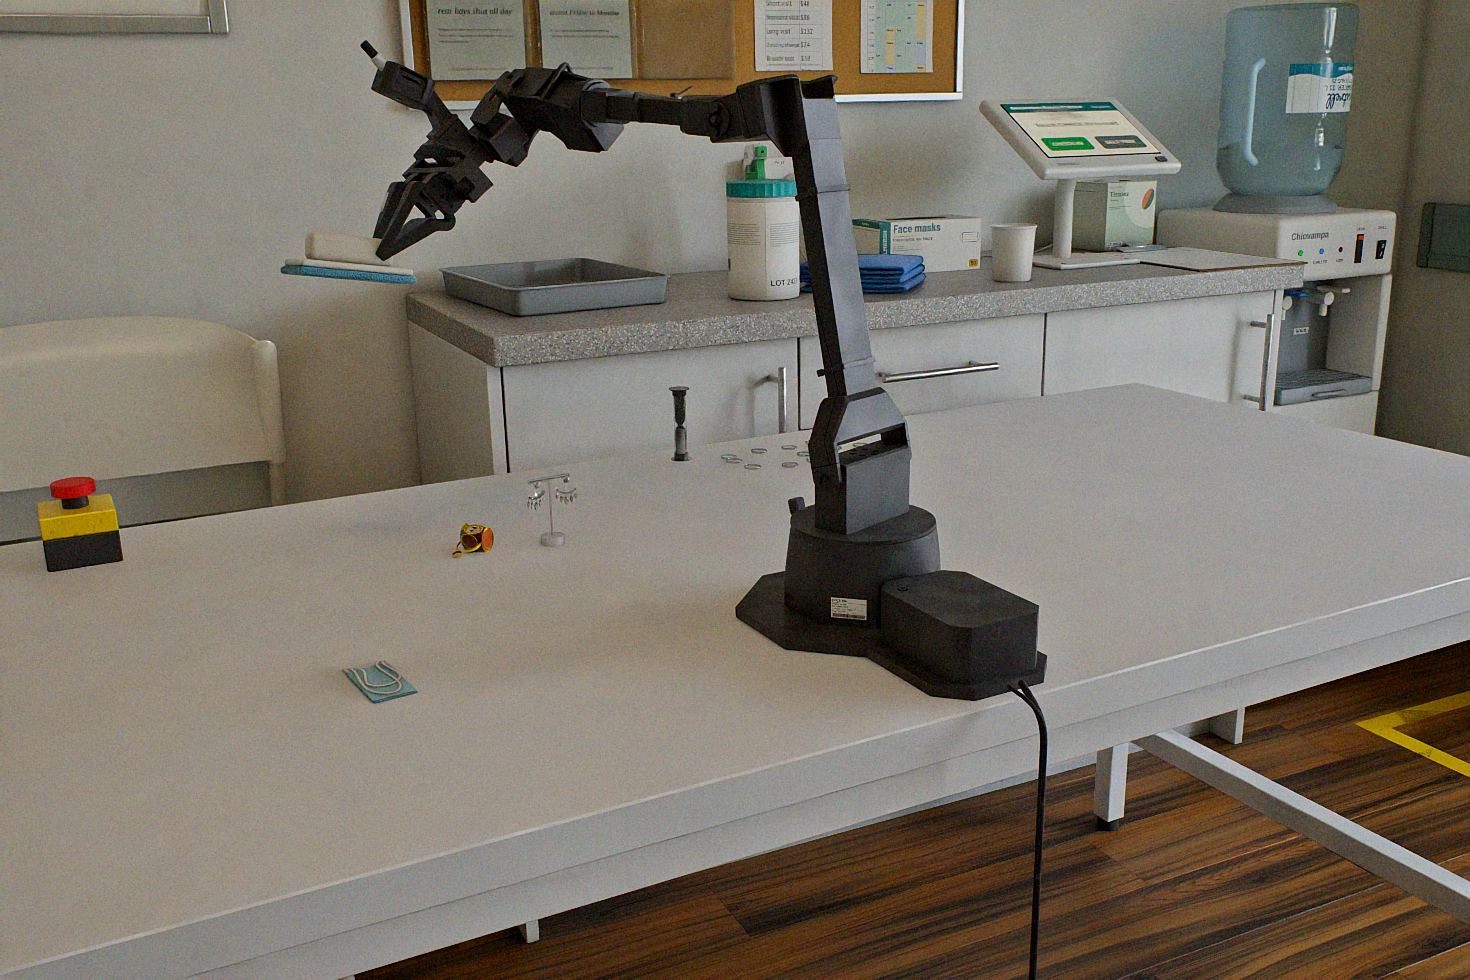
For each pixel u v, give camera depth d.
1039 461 1.639
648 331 1.778
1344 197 2.948
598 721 0.963
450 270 2.105
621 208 2.244
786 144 1.079
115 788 0.881
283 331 2.059
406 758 0.913
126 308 1.958
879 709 0.972
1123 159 2.232
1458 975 1.858
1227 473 1.568
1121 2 2.573
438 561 1.317
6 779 0.896
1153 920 1.998
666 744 0.926
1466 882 1.689
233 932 0.746
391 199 1.288
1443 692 2.741
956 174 2.508
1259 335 2.309
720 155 2.297
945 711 0.967
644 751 0.916
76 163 1.885
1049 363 2.129
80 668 1.076
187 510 1.963
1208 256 2.363
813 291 1.099
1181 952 1.921
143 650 1.110
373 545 1.371
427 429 2.108
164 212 1.948
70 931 0.725
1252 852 2.173
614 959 1.933
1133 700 1.044
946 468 1.616
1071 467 1.609
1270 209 2.518
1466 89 2.861
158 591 1.249
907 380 1.972
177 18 1.886
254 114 1.968
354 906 0.776
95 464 1.846
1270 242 2.440
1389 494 1.472
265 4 1.939
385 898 0.784
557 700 0.999
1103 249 2.495
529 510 1.481
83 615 1.192
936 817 2.300
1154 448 1.689
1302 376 2.644
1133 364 2.204
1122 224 2.496
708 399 1.885
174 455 1.886
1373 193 2.983
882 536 1.095
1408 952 1.910
